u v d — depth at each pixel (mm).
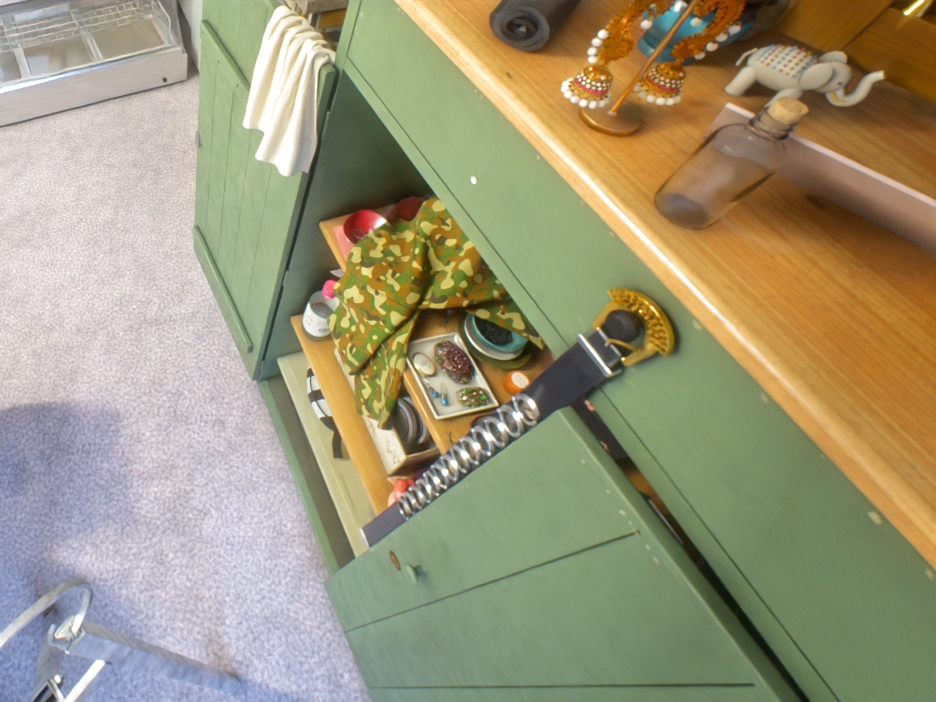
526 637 646
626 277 459
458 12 595
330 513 1458
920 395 333
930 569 314
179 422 1674
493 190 585
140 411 1697
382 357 974
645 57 540
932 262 390
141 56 2486
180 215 2168
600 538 508
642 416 469
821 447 332
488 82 530
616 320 441
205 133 1501
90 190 2259
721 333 372
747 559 410
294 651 1332
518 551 623
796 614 385
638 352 447
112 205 2207
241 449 1622
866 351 351
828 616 367
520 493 597
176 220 2153
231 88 1232
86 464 1606
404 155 1038
